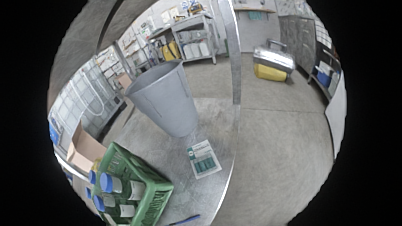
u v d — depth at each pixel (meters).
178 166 0.252
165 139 0.345
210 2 0.960
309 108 0.365
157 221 0.091
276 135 0.405
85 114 0.589
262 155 0.366
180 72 0.218
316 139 0.192
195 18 0.900
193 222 0.096
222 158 0.238
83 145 0.291
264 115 0.536
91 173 0.080
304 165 0.166
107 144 0.748
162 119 0.243
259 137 0.448
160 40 1.848
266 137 0.428
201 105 0.432
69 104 0.307
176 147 0.307
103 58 1.882
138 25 1.610
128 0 0.080
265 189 0.222
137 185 0.149
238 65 0.253
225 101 0.406
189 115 0.293
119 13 0.116
